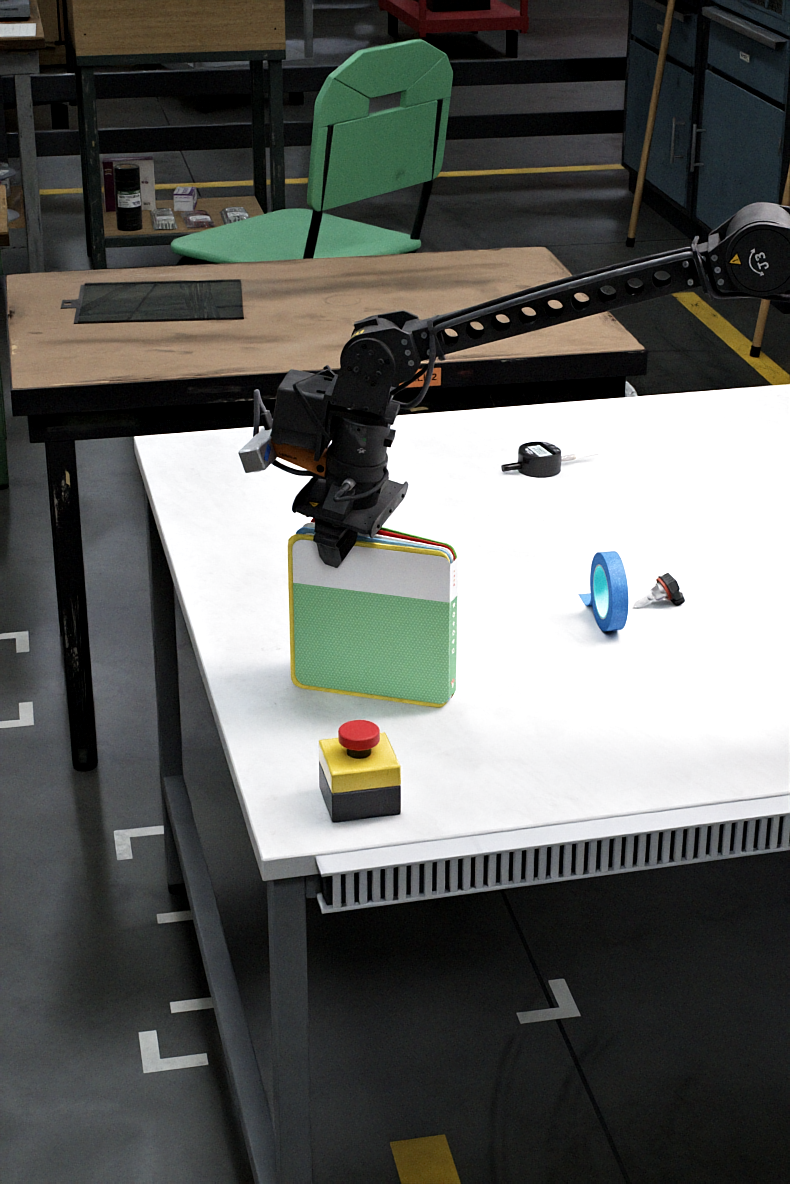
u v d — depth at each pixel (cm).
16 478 465.6
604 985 287.9
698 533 249.7
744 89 597.4
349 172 382.7
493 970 291.0
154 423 318.5
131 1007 282.5
